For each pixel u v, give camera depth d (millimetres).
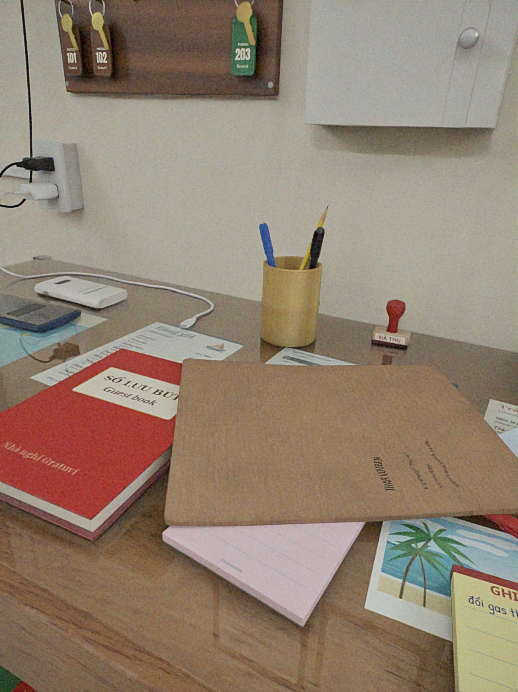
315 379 493
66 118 854
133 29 721
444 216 628
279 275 574
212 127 733
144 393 451
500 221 601
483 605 272
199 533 314
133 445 377
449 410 446
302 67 645
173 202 813
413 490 352
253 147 714
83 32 761
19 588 288
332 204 689
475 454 392
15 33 840
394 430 419
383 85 554
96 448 372
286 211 725
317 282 589
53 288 745
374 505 338
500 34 492
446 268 649
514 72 546
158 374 487
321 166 678
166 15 690
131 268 908
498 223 603
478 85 514
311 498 342
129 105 786
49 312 664
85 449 370
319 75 581
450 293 658
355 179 663
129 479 341
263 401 447
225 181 754
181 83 715
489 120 520
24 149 926
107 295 721
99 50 741
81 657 263
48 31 808
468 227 620
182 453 369
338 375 502
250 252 778
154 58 721
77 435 387
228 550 302
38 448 370
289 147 689
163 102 756
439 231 637
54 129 875
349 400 459
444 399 463
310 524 325
